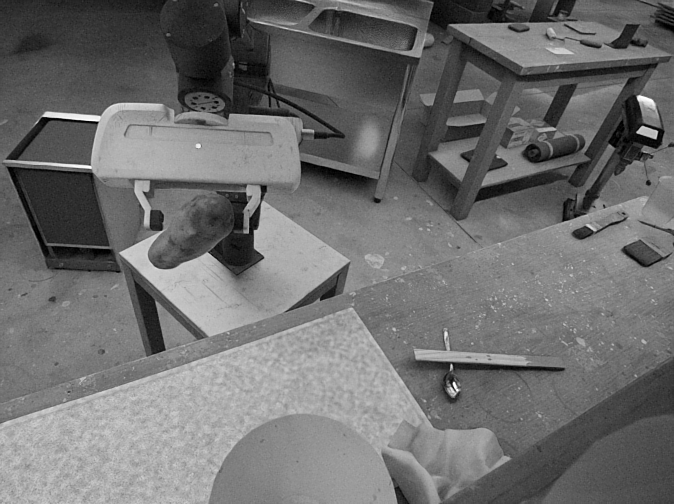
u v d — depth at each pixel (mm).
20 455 548
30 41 3481
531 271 938
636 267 997
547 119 3044
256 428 387
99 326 1723
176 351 689
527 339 802
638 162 3394
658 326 871
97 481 540
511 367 753
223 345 708
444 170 2554
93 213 1701
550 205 2781
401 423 610
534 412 697
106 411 604
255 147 449
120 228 1859
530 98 4017
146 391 632
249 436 384
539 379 743
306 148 2471
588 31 2455
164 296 857
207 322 826
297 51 2077
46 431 573
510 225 2569
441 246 2350
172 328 1763
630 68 2350
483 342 784
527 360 757
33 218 1727
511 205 2720
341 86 2141
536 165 2674
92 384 632
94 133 1721
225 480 362
